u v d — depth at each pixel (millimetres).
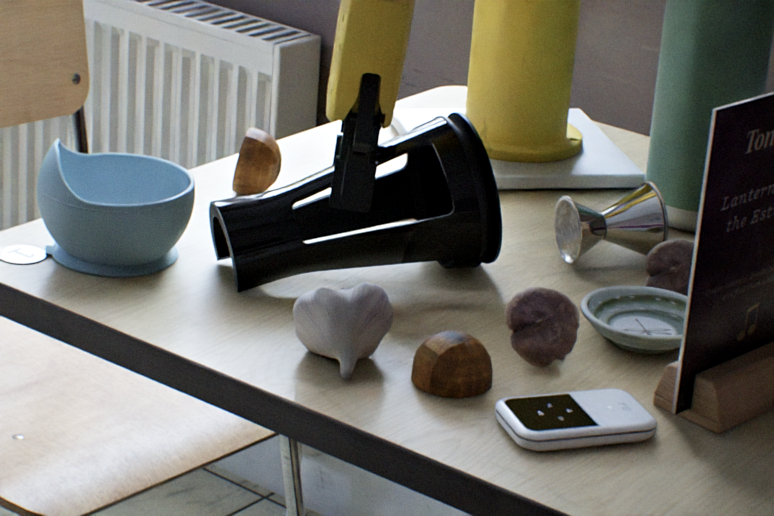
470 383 1343
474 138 1510
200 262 1537
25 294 1457
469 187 1493
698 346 1322
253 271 1477
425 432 1294
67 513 1785
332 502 2688
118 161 1574
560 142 1800
